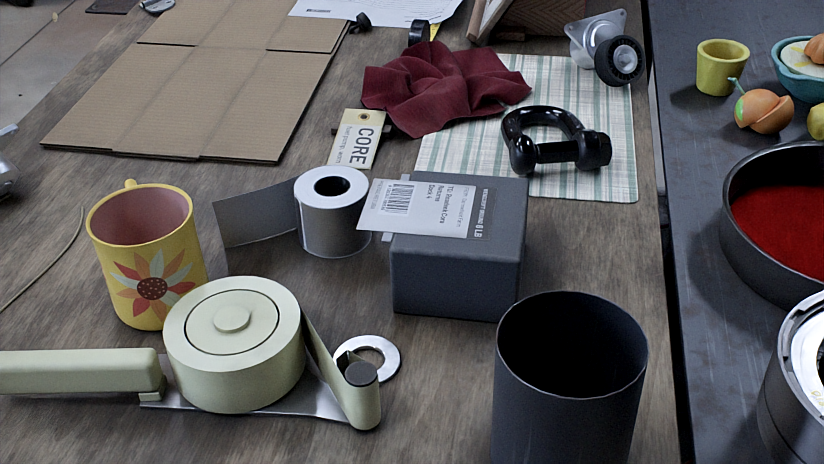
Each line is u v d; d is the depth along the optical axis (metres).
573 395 0.669
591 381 0.650
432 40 1.185
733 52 1.045
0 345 0.746
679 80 1.080
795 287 0.730
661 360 0.713
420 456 0.644
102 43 1.205
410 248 0.717
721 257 0.813
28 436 0.668
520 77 1.072
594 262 0.812
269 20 1.232
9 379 0.670
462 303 0.742
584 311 0.613
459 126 1.005
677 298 0.776
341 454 0.647
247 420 0.675
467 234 0.729
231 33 1.202
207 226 0.871
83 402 0.693
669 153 0.952
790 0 1.257
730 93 1.045
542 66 1.115
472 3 1.278
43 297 0.793
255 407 0.674
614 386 0.633
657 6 1.253
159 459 0.648
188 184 0.930
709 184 0.905
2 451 0.657
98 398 0.696
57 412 0.686
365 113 1.006
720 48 1.052
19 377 0.669
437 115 1.002
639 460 0.636
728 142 0.967
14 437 0.667
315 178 0.826
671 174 0.921
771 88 1.059
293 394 0.689
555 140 0.976
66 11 3.384
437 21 1.208
